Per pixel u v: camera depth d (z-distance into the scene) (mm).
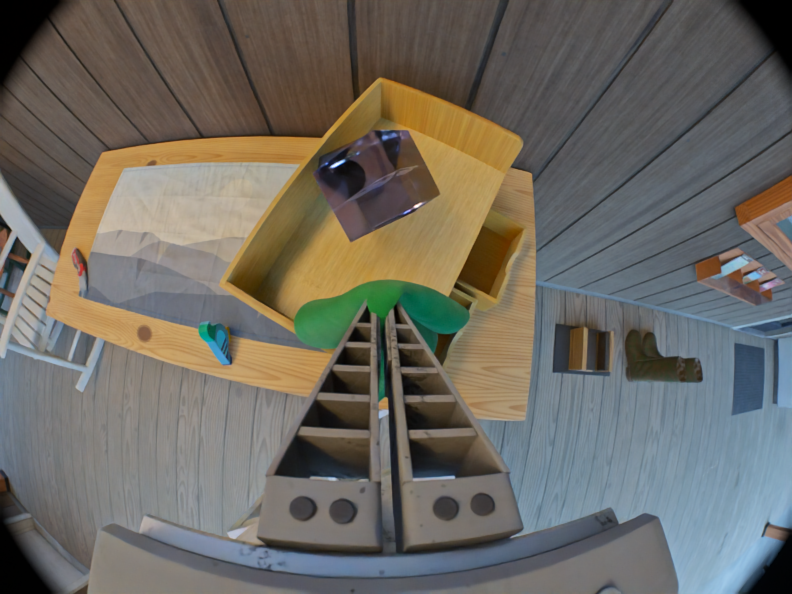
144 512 977
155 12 217
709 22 124
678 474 1187
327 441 56
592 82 327
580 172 549
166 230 506
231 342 474
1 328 1026
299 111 501
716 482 1169
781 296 701
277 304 328
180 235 506
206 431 1124
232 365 466
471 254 508
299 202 322
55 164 545
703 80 215
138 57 294
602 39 247
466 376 489
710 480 1174
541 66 332
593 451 1210
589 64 297
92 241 490
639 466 1197
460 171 379
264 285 331
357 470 65
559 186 617
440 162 380
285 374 470
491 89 403
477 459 59
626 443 1223
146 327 465
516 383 491
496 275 504
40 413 978
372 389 68
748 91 170
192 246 503
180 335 468
